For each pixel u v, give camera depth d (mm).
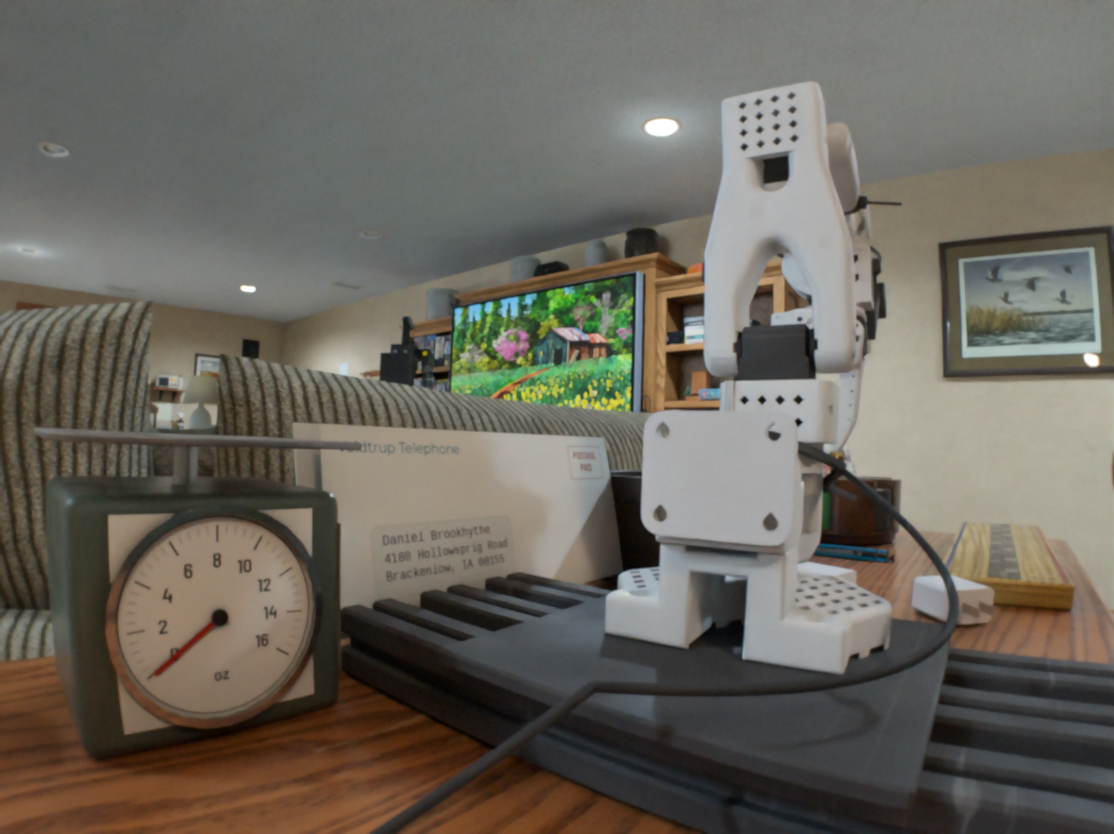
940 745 134
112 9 1663
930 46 1865
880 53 1961
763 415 183
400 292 5934
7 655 299
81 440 150
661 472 200
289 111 2536
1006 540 550
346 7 1847
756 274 283
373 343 6215
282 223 4024
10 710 167
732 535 186
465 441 357
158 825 129
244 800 150
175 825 130
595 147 2923
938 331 2843
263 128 2676
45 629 327
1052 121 2173
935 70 2002
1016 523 2558
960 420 2760
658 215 3809
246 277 5452
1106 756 122
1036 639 295
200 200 3528
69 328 380
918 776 113
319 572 216
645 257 3614
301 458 297
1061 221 2441
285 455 470
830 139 280
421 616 252
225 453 468
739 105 279
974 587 338
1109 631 293
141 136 2621
